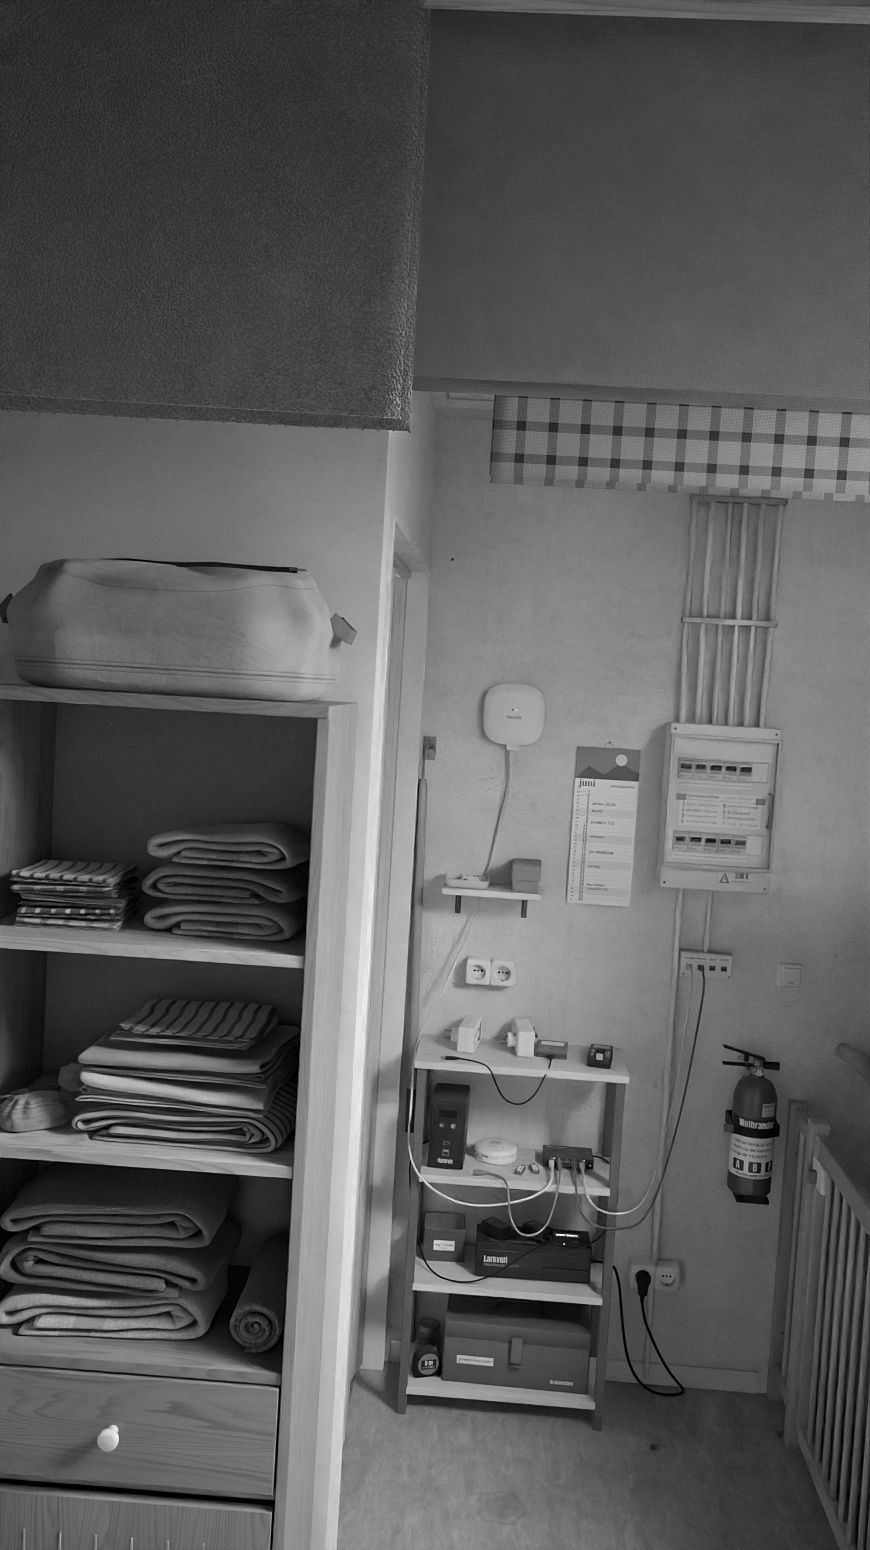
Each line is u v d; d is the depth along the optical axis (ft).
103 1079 6.011
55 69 3.109
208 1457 5.955
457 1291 10.120
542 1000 10.710
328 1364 7.049
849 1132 10.670
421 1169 10.174
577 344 3.528
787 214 3.480
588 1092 10.746
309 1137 5.902
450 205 3.517
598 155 3.492
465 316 3.536
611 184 3.495
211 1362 5.985
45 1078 6.877
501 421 4.425
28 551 6.813
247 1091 6.053
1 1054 6.337
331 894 6.140
